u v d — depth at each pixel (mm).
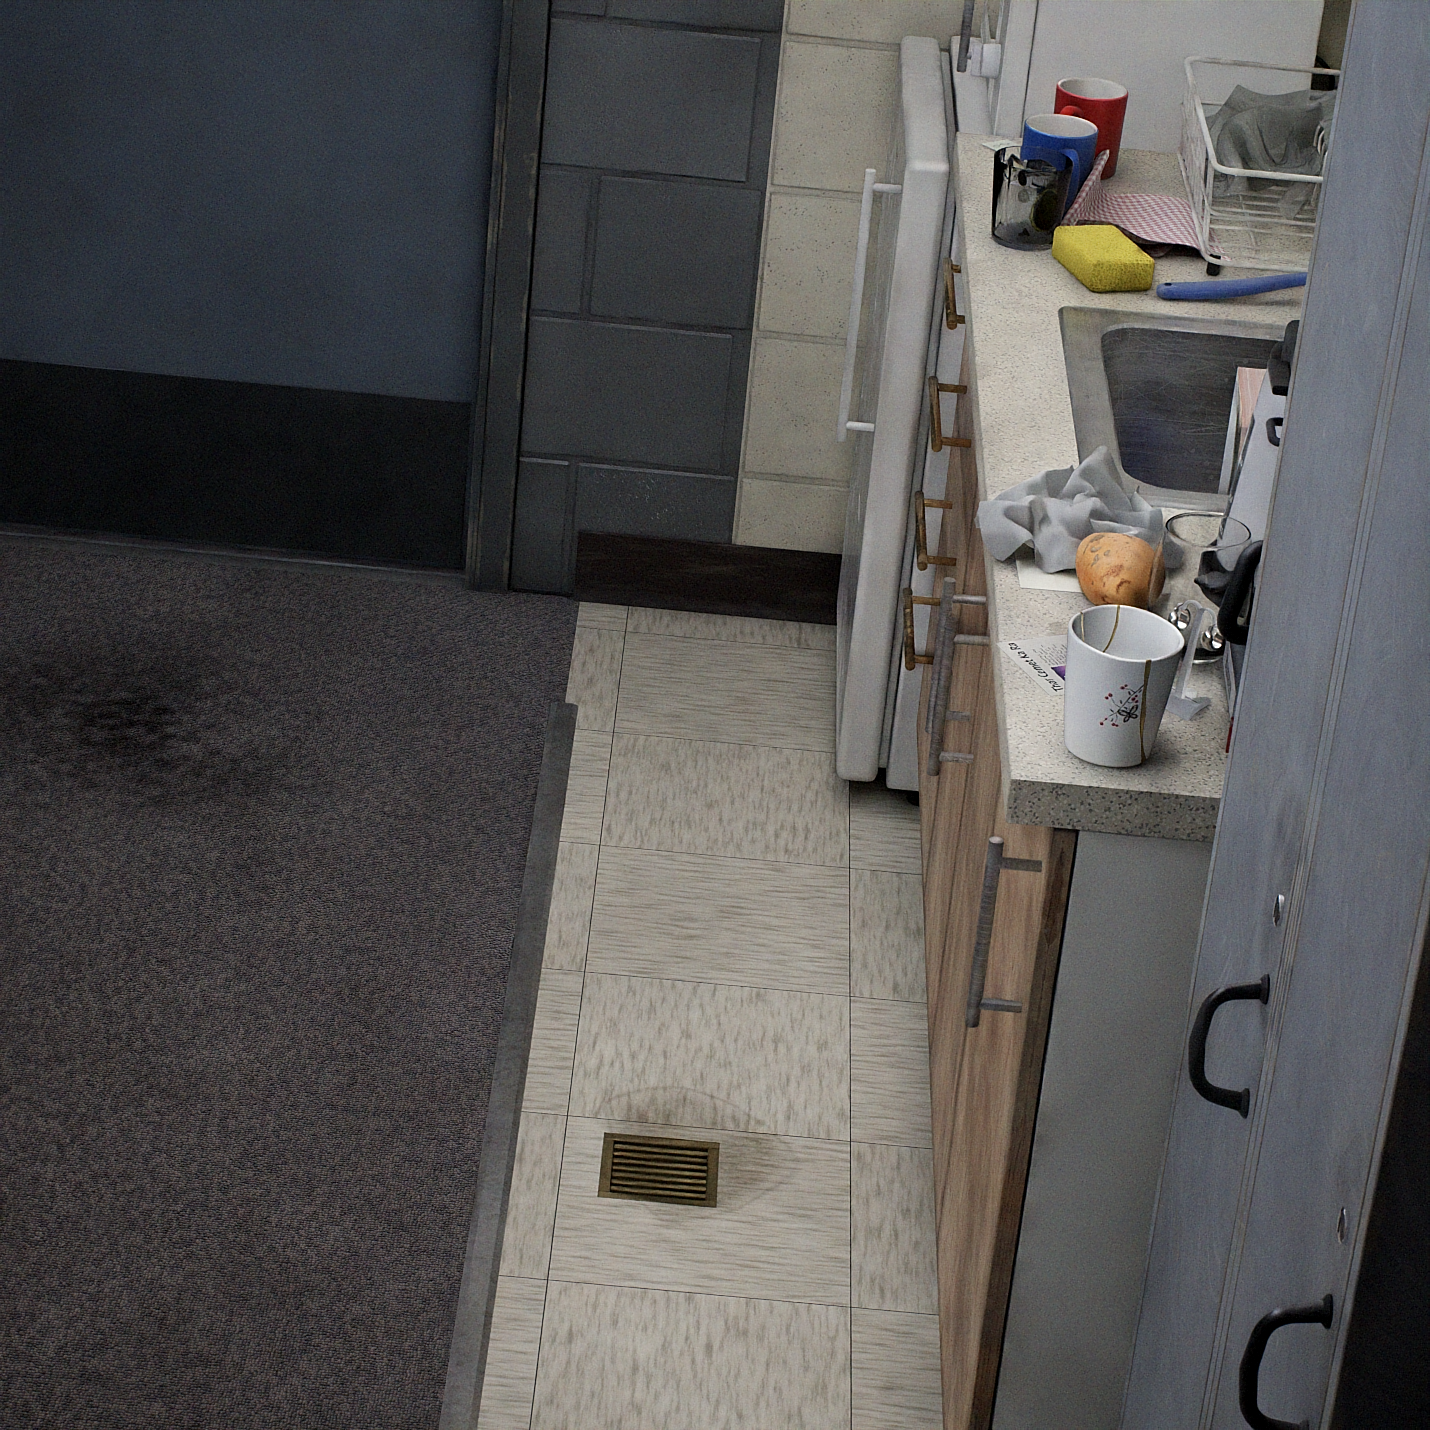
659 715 4996
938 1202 3706
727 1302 3837
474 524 5243
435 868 4576
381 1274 3825
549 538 5258
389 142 5049
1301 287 4005
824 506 5229
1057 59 4410
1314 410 2604
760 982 4407
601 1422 3643
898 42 4945
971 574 4028
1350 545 2415
